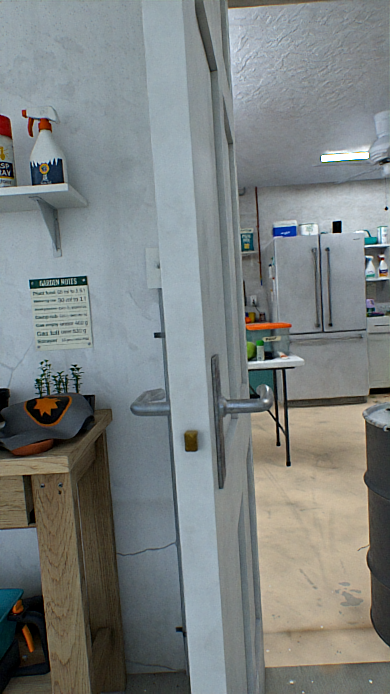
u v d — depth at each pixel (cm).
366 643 156.0
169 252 47.5
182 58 45.4
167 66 45.7
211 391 51.4
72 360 140.6
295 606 177.2
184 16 45.6
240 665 83.1
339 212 560.0
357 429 405.9
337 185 557.2
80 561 106.5
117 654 141.5
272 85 298.0
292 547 219.5
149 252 132.4
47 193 118.5
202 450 49.1
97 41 132.2
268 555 214.0
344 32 243.5
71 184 135.9
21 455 99.5
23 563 146.8
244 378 129.0
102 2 131.2
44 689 116.7
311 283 485.6
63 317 139.1
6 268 138.4
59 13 131.6
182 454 49.4
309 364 493.2
